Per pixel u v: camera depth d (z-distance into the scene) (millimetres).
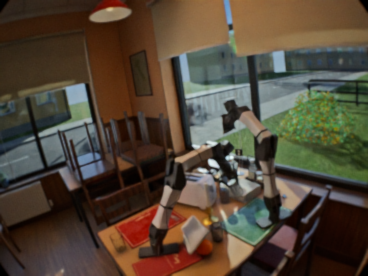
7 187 2355
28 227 2448
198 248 923
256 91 1850
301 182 1654
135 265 924
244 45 1560
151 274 863
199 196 1286
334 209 1358
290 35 1260
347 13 913
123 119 3331
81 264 1824
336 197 1342
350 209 1250
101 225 2468
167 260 940
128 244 1081
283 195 1291
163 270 881
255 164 2066
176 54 2173
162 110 2754
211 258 922
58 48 2546
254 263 1192
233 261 881
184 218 1250
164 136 2302
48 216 2720
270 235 995
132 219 1301
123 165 2259
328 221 1413
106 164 2159
